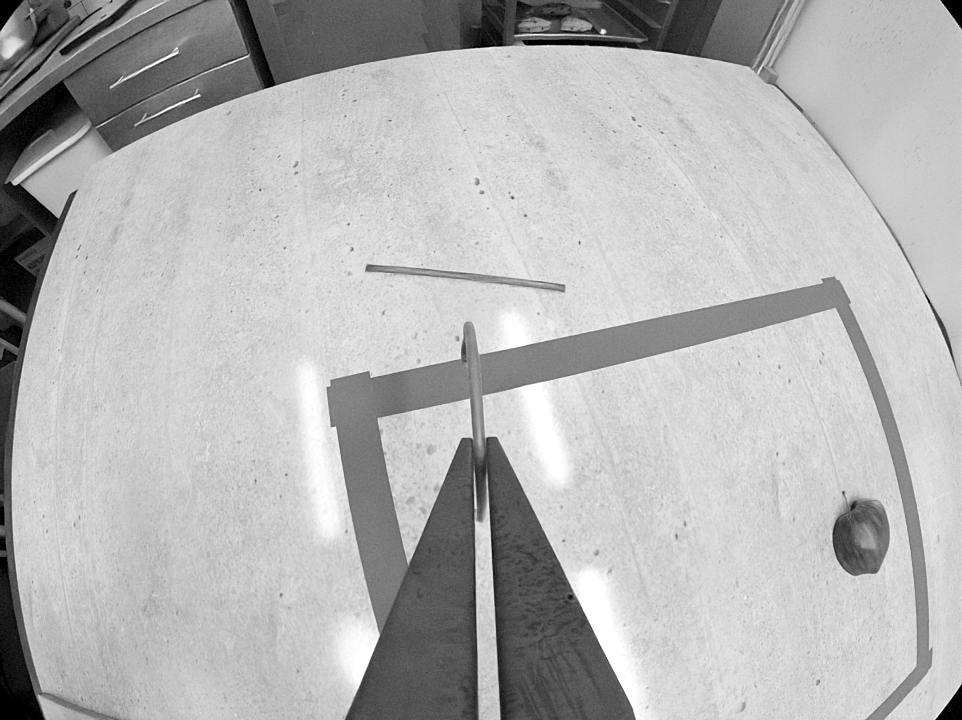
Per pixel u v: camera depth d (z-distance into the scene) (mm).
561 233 365
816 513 269
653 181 400
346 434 291
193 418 289
